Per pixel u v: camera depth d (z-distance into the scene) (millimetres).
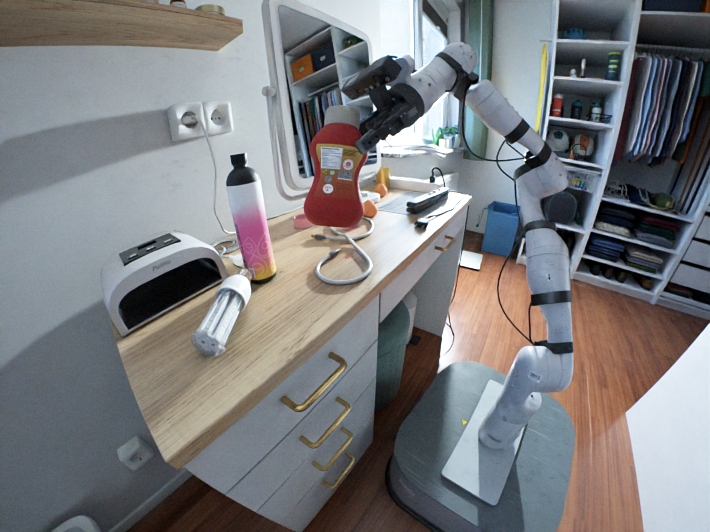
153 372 238
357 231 597
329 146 327
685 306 1129
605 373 912
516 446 498
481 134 1951
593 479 551
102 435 423
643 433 570
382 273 422
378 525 566
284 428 311
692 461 345
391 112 341
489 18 1417
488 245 2125
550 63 1256
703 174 855
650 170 1312
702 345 451
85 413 388
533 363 373
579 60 1240
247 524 556
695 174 924
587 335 1153
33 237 276
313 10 484
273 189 723
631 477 511
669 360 869
